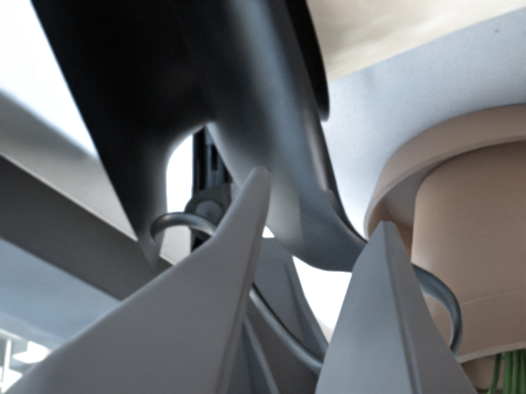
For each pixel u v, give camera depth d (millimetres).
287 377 315
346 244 209
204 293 123
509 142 407
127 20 212
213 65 200
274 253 342
